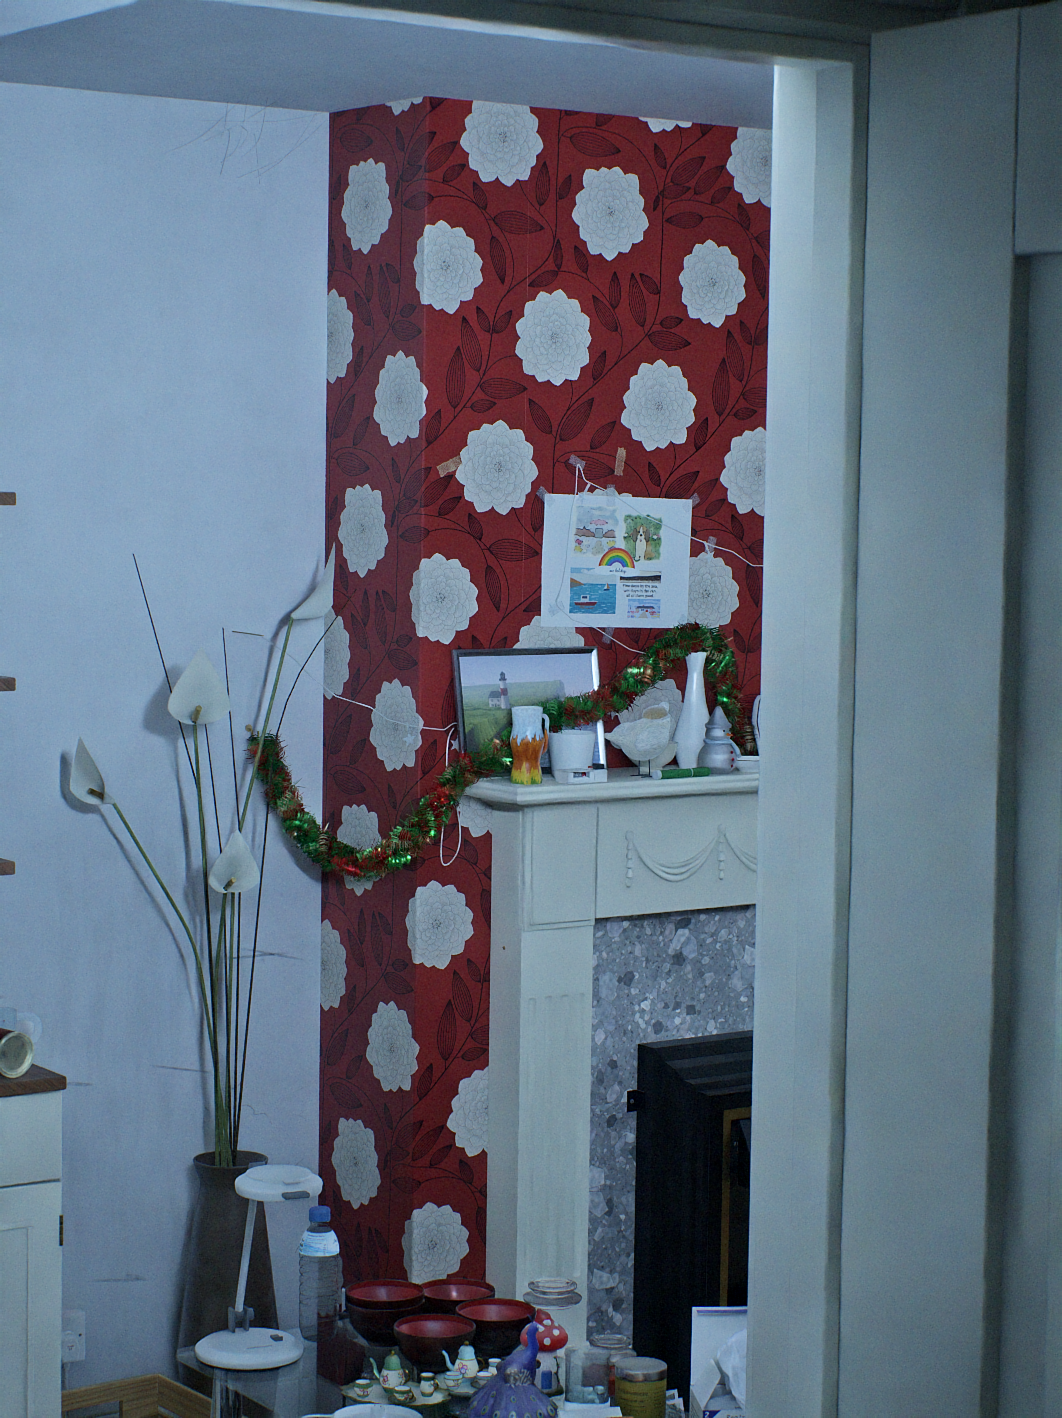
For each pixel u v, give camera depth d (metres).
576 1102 5.293
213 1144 5.350
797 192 1.662
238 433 5.275
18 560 5.051
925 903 1.527
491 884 5.260
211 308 5.227
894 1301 1.556
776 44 1.571
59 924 5.144
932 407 1.511
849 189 1.608
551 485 5.275
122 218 5.116
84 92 5.059
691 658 5.393
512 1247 5.242
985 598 1.484
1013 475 1.471
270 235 5.283
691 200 5.406
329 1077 5.438
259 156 5.259
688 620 5.472
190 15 4.203
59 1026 5.158
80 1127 5.195
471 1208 5.288
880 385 1.543
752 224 5.490
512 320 5.202
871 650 1.555
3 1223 4.681
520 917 5.196
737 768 5.423
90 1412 5.247
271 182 5.277
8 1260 4.693
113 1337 5.262
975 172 1.480
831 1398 1.662
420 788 5.163
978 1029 1.498
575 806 5.208
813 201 1.651
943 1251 1.524
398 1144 5.249
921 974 1.531
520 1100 5.213
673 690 5.463
